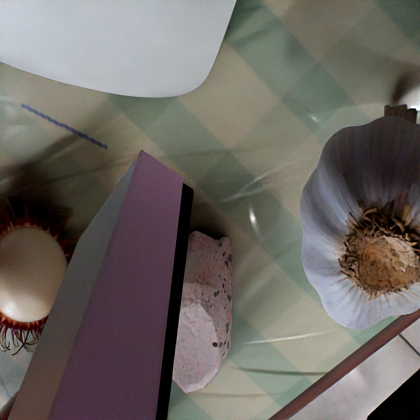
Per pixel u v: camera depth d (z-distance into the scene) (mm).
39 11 316
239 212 396
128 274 110
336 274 314
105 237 115
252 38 358
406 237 300
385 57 355
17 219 403
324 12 349
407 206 298
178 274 116
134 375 103
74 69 341
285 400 443
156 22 323
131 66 339
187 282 383
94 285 106
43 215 408
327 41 355
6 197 405
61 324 112
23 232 391
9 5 317
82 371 99
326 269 316
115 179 395
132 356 104
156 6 318
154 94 361
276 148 379
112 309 106
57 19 318
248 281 412
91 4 313
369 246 306
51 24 320
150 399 102
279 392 441
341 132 317
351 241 305
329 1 347
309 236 320
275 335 425
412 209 298
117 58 335
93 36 325
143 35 327
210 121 377
